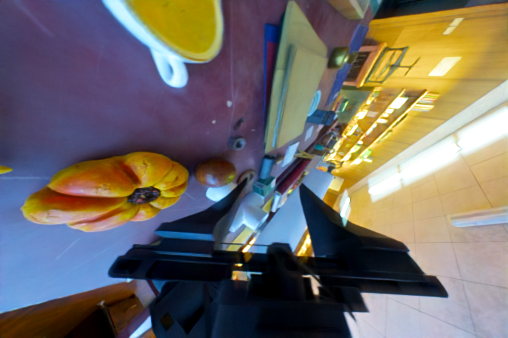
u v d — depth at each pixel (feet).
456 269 4.506
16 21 0.200
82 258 0.467
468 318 3.680
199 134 0.562
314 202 0.349
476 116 7.690
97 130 0.326
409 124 9.637
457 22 5.932
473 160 6.337
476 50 6.215
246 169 1.110
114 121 0.341
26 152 0.267
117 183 0.336
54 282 0.439
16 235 0.317
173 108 0.430
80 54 0.254
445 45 6.534
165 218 0.680
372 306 6.255
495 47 5.932
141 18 0.208
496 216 4.256
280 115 0.868
